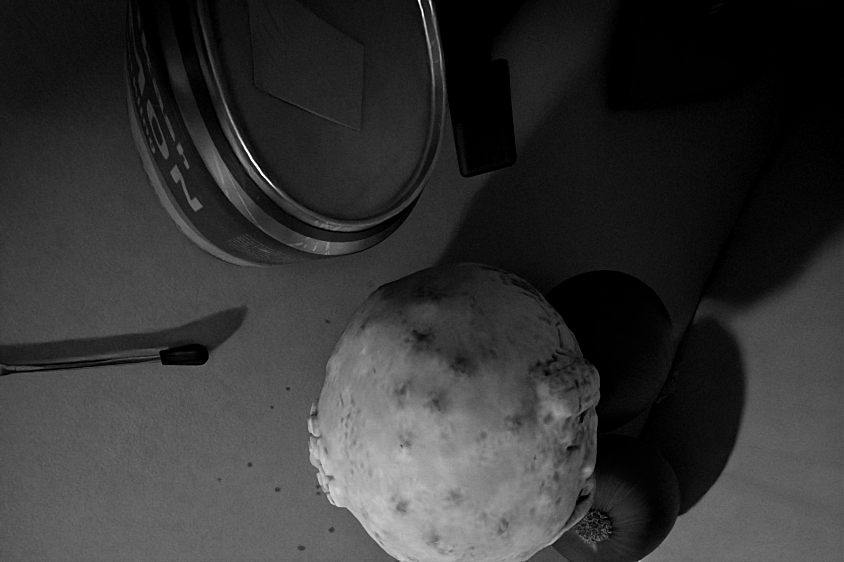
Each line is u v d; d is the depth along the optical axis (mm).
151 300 228
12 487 228
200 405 249
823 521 288
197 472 259
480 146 226
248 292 243
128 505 250
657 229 330
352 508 232
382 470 202
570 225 303
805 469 299
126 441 241
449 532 208
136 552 258
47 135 202
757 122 336
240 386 254
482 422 188
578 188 297
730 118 327
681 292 355
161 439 247
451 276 205
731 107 324
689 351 368
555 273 308
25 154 202
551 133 280
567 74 275
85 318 220
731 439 334
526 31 261
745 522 319
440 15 228
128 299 224
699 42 289
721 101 320
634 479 298
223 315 241
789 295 323
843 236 310
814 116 340
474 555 217
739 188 347
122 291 222
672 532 354
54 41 200
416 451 193
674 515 312
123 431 239
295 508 286
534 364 192
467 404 187
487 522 206
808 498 296
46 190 205
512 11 235
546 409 192
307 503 288
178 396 244
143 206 217
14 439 223
